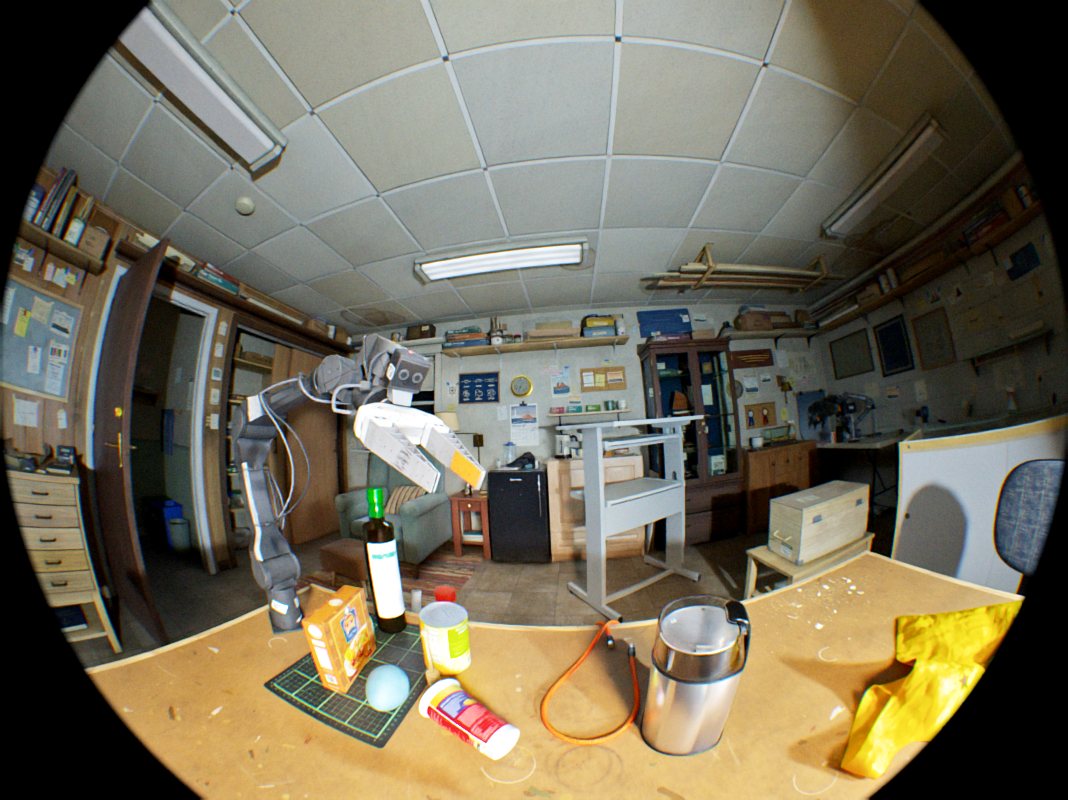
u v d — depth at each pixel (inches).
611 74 30.28
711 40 20.99
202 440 54.16
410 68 27.01
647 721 7.18
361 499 88.21
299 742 4.22
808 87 21.86
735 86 27.60
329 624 10.35
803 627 10.68
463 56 26.70
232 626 10.17
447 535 97.96
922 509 20.20
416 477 9.10
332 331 112.30
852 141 27.38
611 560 87.81
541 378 120.55
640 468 92.81
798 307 111.98
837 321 85.50
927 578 6.36
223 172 31.79
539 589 72.03
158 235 35.00
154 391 58.55
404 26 20.11
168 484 57.40
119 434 18.52
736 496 88.13
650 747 6.23
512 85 32.62
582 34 23.96
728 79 26.75
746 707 6.76
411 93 31.45
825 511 36.30
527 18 21.59
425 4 17.52
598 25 22.32
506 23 22.20
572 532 91.58
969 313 25.57
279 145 31.15
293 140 32.82
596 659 13.90
